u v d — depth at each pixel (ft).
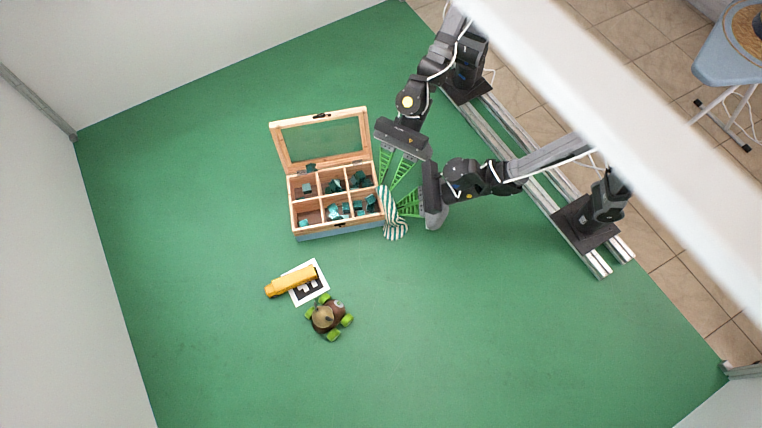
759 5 4.565
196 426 2.998
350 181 3.822
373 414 3.015
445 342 3.224
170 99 4.318
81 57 3.631
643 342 3.190
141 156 4.019
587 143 2.417
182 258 3.559
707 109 6.071
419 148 3.110
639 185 0.627
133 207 3.780
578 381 3.082
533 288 3.392
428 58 3.071
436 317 3.307
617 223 6.575
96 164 3.990
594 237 3.445
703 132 7.295
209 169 3.939
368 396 3.068
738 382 2.931
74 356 2.517
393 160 3.943
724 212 0.569
